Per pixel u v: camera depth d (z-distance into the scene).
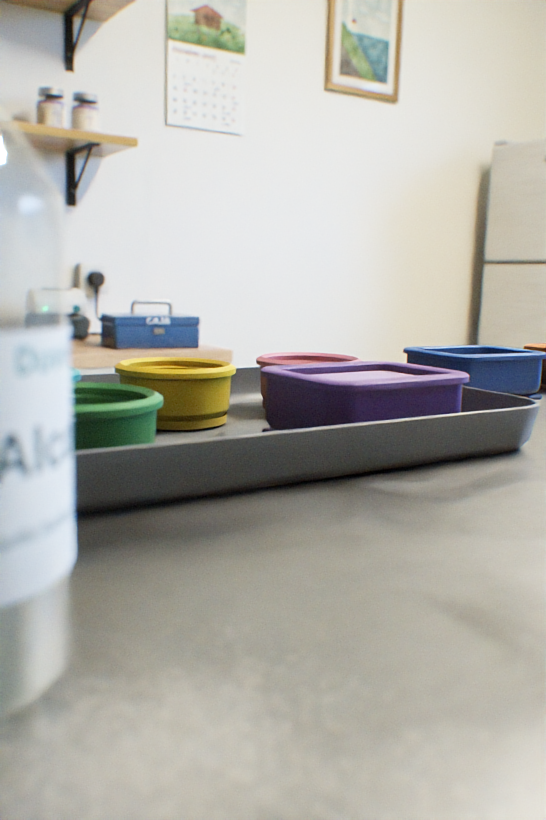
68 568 0.159
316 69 2.394
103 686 0.161
